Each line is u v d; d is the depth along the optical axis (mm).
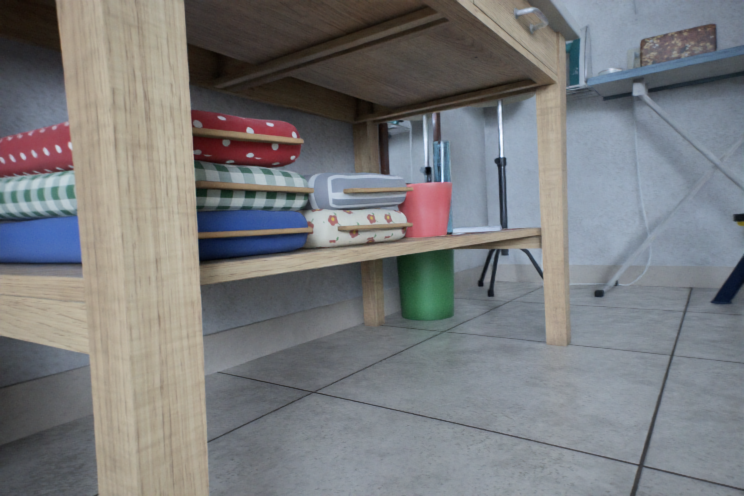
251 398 938
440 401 874
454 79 1162
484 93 1254
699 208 2018
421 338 1352
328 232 596
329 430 773
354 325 1563
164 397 322
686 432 718
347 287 1552
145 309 312
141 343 310
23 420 821
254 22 795
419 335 1389
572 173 2288
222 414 865
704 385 905
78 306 347
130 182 305
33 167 534
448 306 1612
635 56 2094
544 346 1212
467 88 1246
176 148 331
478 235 902
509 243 1293
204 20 781
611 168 2193
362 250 601
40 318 384
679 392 874
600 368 1023
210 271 418
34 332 392
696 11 1989
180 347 332
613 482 592
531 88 1240
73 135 325
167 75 326
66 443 784
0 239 579
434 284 1581
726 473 606
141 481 310
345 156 1555
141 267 310
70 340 357
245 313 1212
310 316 1392
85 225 325
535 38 1027
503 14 869
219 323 1148
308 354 1240
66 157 479
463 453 677
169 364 325
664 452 661
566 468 628
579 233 2286
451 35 888
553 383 943
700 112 1998
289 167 1347
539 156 1207
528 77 1179
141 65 312
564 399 860
